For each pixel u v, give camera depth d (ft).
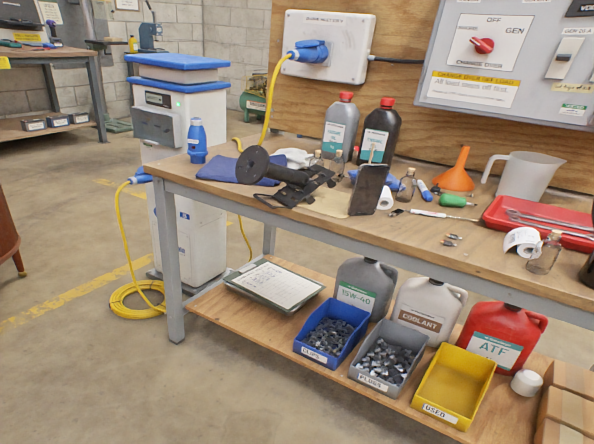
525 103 3.351
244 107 15.831
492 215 3.356
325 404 4.693
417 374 4.398
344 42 4.172
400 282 6.956
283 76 4.866
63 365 4.952
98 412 4.421
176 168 3.941
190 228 5.698
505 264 2.722
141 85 4.974
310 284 5.464
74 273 6.614
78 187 9.617
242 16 15.806
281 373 5.050
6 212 5.391
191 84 4.773
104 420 4.342
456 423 3.797
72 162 11.042
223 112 5.247
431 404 3.850
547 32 3.097
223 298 5.325
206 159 4.231
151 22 15.016
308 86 4.759
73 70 13.456
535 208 3.449
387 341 4.746
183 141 5.014
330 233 3.291
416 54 4.037
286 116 5.081
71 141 12.636
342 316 4.936
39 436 4.171
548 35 3.101
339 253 7.676
